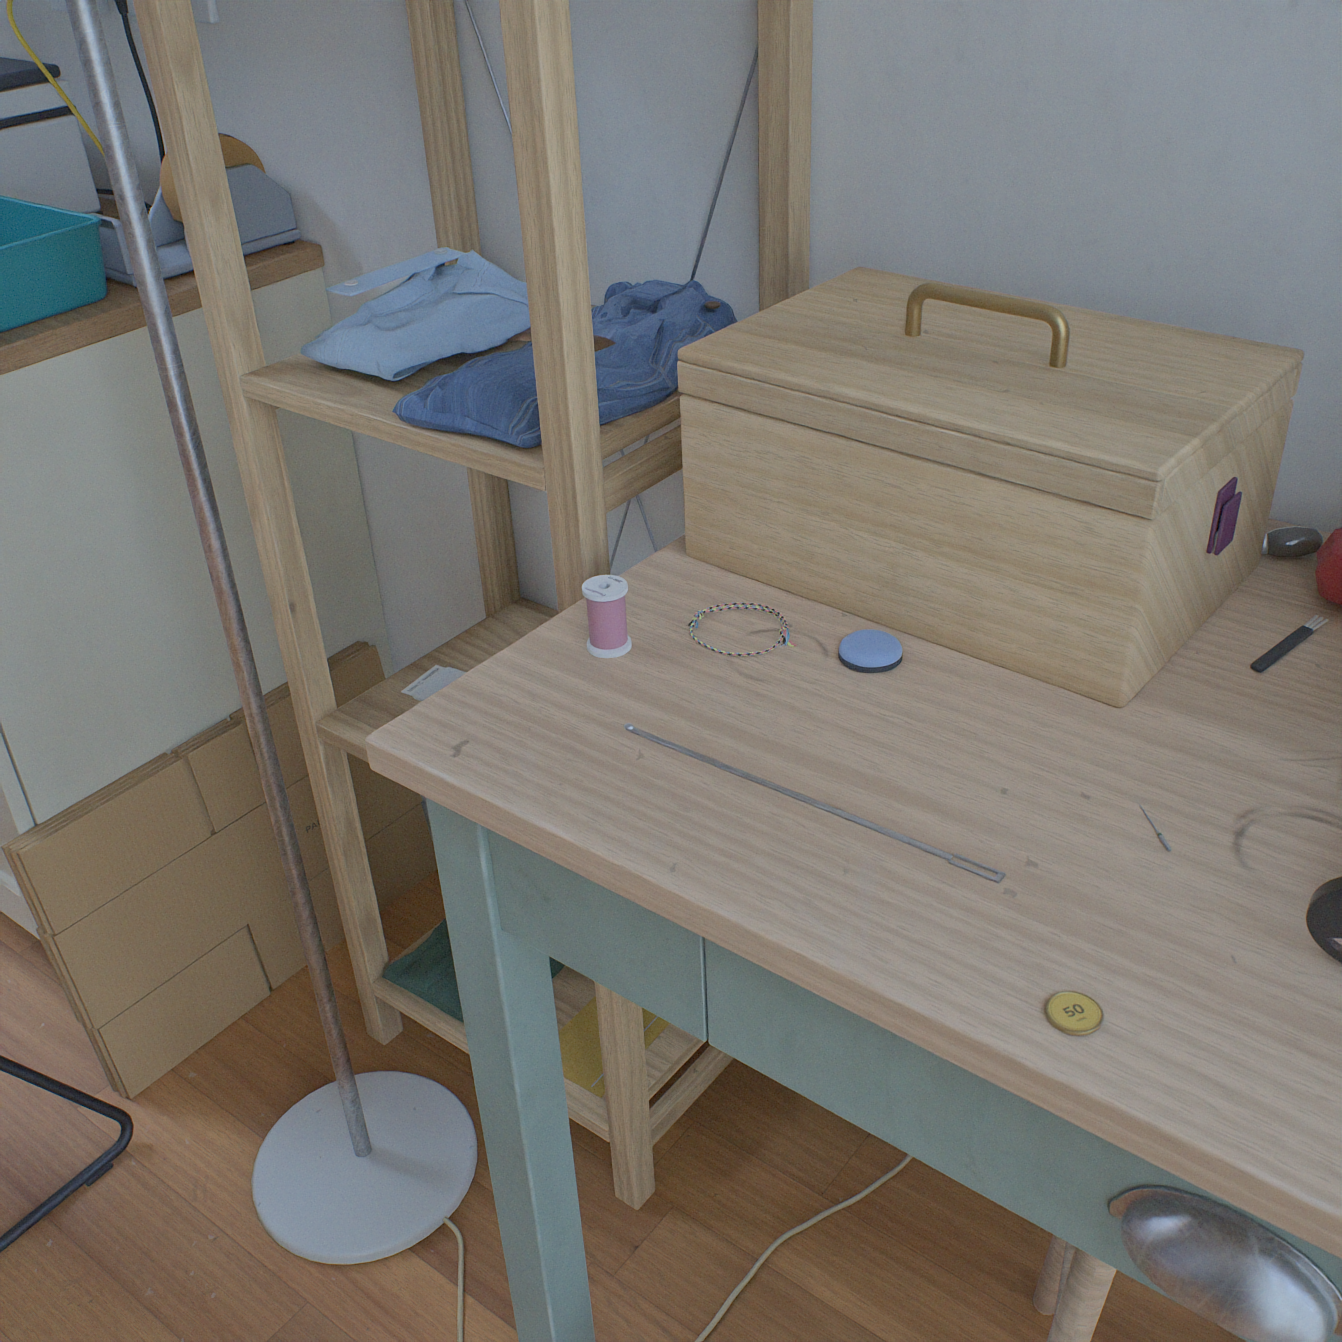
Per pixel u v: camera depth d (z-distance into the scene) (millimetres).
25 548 1323
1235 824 702
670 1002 773
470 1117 1480
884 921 653
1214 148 892
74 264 1300
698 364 878
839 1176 1420
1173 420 759
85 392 1322
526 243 887
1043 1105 586
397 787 1764
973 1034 594
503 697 825
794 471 866
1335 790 721
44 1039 1621
